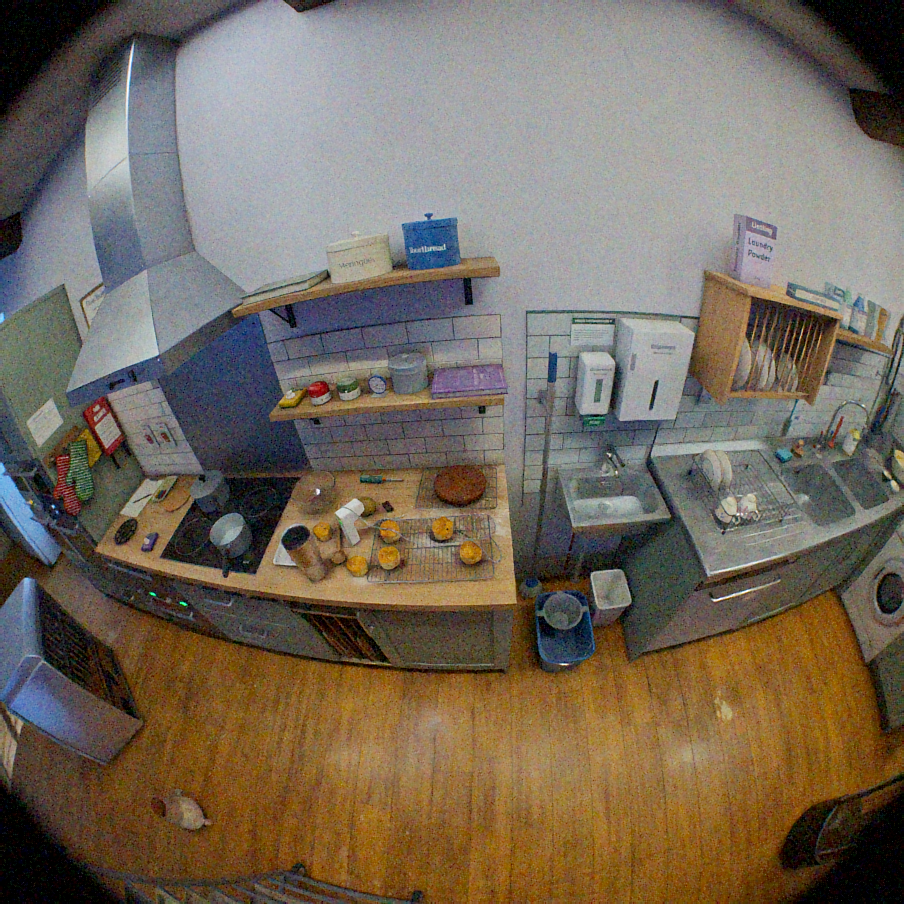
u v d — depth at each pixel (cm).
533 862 73.1
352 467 148.5
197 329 77.5
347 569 109.4
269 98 60.7
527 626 174.2
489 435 135.7
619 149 71.6
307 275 93.9
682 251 88.5
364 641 133.6
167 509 135.7
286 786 103.5
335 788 106.6
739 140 57.9
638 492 139.5
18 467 86.2
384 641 126.1
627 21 39.0
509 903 55.0
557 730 126.6
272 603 114.1
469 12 45.1
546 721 131.2
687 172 71.4
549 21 45.1
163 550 115.6
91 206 50.4
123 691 114.3
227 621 136.8
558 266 97.2
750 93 42.8
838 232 63.2
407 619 112.7
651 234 87.0
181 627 172.3
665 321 102.0
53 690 56.2
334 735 129.8
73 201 60.5
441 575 105.6
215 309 86.2
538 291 102.7
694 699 121.0
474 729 132.3
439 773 115.1
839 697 76.4
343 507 110.7
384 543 117.3
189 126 60.1
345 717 138.1
